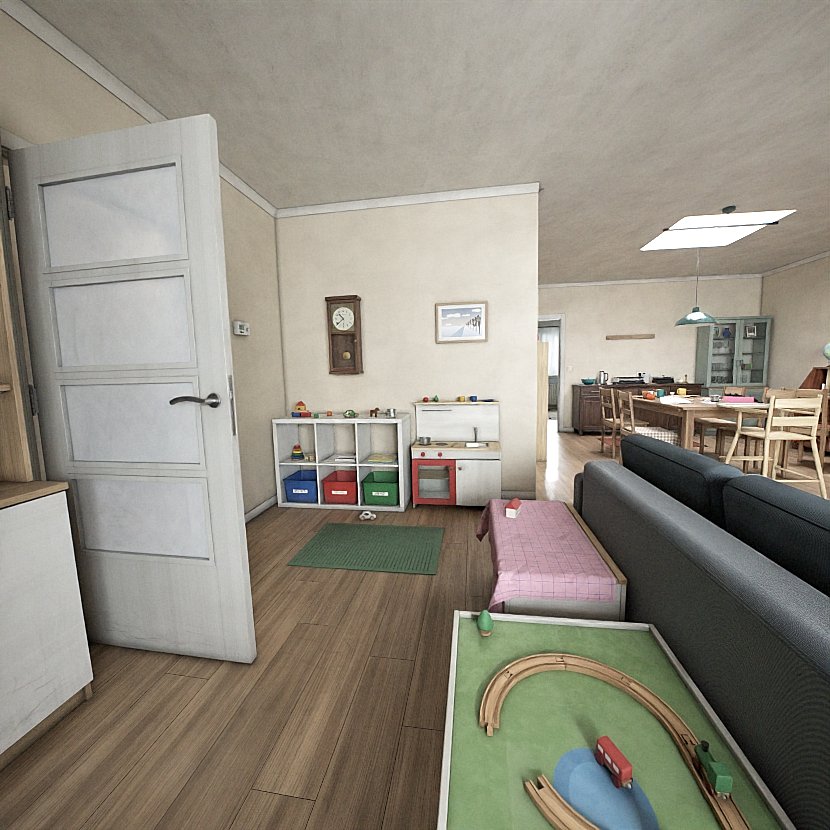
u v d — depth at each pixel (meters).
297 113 2.014
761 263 5.169
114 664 1.411
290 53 1.626
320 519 2.835
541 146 2.373
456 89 1.870
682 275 5.811
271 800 0.942
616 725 0.726
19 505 1.051
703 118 2.107
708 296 5.920
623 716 0.745
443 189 2.920
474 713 0.764
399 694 1.262
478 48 1.626
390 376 3.243
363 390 3.296
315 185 2.804
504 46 1.618
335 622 1.645
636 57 1.681
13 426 1.163
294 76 1.757
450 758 0.666
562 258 4.818
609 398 5.916
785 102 1.969
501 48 1.628
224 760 1.046
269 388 3.154
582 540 1.452
